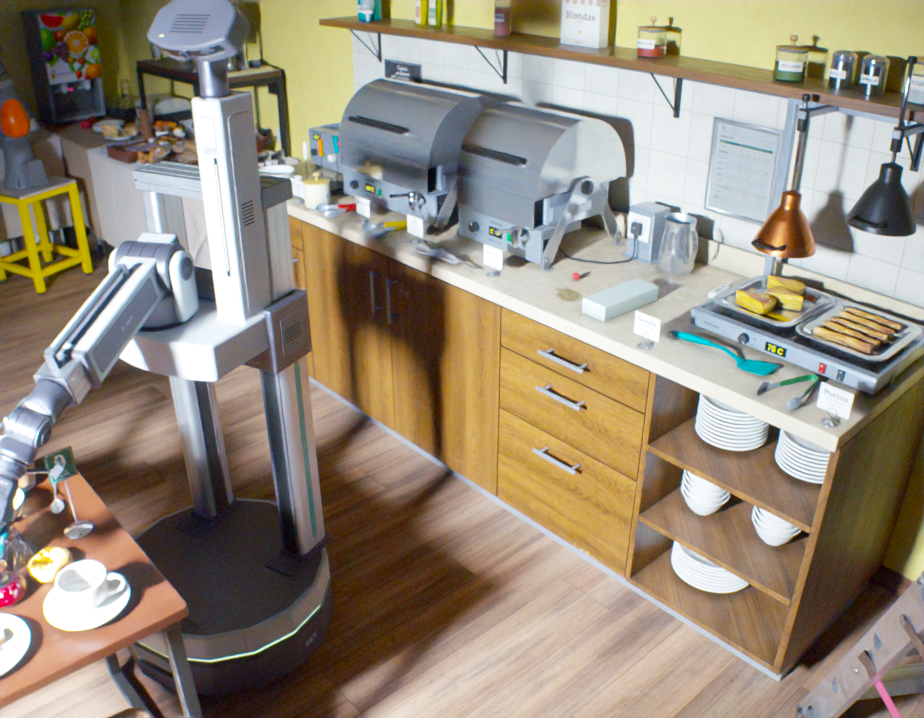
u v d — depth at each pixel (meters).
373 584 2.685
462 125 2.950
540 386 2.572
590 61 2.589
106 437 3.425
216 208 1.844
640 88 2.762
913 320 2.282
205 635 2.141
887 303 2.326
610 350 2.269
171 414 3.593
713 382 2.051
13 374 3.898
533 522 2.937
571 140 2.596
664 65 2.399
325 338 3.469
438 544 2.862
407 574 2.729
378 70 3.754
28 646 1.442
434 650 2.437
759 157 2.515
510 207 2.671
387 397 3.250
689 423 2.413
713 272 2.690
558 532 2.728
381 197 3.203
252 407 3.651
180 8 1.672
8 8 5.193
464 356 2.808
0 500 1.484
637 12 2.677
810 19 2.263
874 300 2.353
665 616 2.554
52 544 1.693
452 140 2.943
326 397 3.731
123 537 1.720
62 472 1.669
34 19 5.052
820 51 2.273
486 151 2.639
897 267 2.301
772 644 2.286
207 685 2.208
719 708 2.236
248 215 1.886
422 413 3.103
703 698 2.268
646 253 2.753
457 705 2.258
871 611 2.547
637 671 2.361
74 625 1.470
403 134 2.990
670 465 2.455
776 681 2.314
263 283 1.987
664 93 2.604
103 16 5.622
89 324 1.706
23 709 2.197
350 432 3.481
